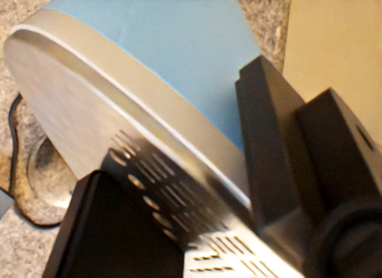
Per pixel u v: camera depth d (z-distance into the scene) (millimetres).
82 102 74
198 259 91
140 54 78
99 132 79
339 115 60
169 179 69
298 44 492
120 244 82
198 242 81
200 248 83
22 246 489
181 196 70
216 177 62
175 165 63
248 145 60
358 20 416
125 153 76
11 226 473
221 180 62
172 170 65
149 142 64
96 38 77
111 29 82
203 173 62
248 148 60
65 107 84
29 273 507
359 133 61
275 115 59
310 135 62
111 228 83
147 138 64
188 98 73
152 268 83
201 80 81
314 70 477
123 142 73
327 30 452
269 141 56
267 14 501
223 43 102
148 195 83
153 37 86
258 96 66
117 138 74
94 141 85
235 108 81
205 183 61
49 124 102
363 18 411
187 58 85
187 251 92
